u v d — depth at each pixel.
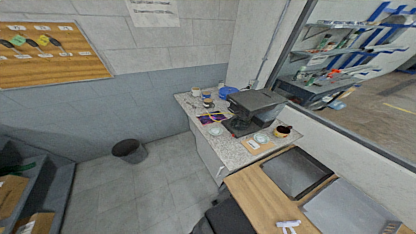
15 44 0.611
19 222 0.878
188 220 1.080
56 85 0.821
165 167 1.451
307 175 0.771
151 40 0.852
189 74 1.182
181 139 1.788
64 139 1.151
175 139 1.785
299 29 0.690
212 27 0.951
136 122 1.363
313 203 0.653
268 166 0.810
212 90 1.362
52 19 0.615
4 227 0.743
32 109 0.867
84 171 1.385
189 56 1.049
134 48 0.846
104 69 0.856
